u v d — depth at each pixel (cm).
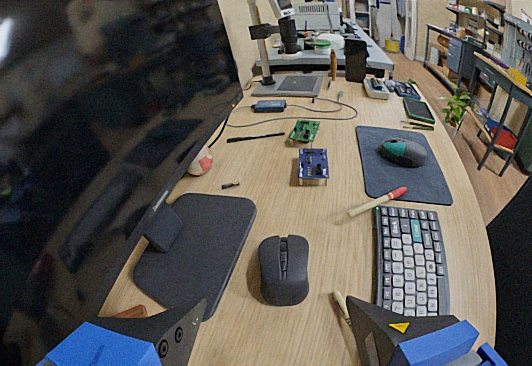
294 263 25.6
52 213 12.1
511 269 19.2
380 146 37.8
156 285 30.0
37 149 10.1
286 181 39.4
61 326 12.3
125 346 5.8
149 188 21.8
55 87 10.0
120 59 14.5
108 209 17.3
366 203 29.7
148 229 28.6
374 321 7.2
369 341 7.1
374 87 52.4
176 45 20.0
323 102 55.6
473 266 19.8
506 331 14.0
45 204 11.5
